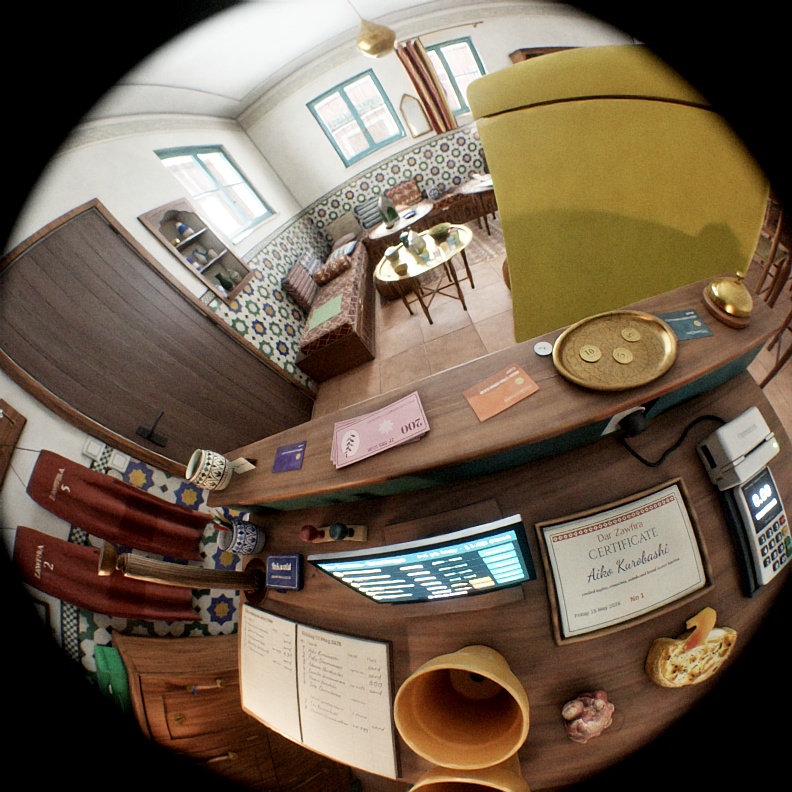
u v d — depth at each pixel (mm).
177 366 962
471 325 1635
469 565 213
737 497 131
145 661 228
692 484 198
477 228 2494
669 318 212
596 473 285
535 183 515
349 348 1813
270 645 317
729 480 144
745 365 180
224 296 1339
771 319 105
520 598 230
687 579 137
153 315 862
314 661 277
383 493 402
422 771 109
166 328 930
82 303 492
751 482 120
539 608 227
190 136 1005
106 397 593
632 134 204
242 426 1263
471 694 182
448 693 184
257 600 398
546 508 296
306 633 314
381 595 277
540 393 260
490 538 184
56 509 272
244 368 1398
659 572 166
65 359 423
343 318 1662
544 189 508
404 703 146
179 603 551
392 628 287
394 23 849
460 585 243
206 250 1392
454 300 1886
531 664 186
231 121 1519
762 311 118
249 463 426
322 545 421
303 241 2650
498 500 334
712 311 172
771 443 102
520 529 177
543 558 249
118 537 461
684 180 185
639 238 378
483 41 1016
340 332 1684
